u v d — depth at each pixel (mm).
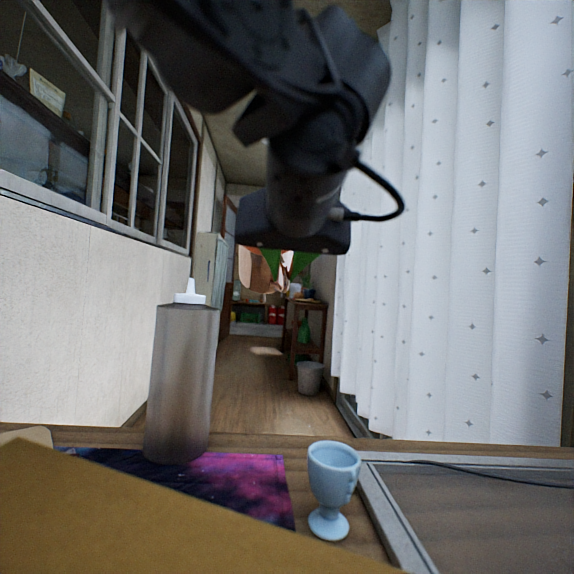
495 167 874
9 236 854
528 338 687
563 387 648
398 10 1466
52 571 148
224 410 2159
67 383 1176
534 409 670
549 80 684
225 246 3735
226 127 3244
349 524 309
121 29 142
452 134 1071
